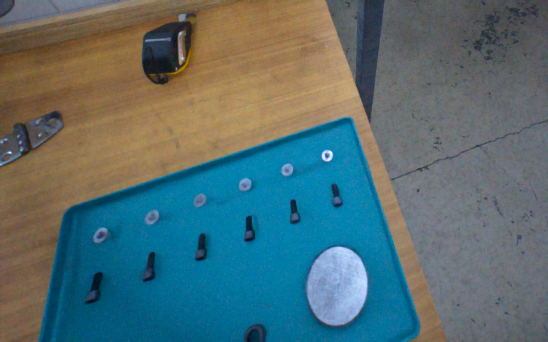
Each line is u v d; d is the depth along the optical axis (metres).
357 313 0.295
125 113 0.417
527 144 1.301
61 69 0.452
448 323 0.964
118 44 0.481
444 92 1.430
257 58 0.474
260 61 0.471
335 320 0.291
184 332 0.292
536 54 1.572
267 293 0.311
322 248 0.334
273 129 0.411
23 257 0.323
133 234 0.336
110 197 0.348
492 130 1.332
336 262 0.317
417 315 0.295
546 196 1.186
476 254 1.071
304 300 0.308
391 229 0.349
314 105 0.433
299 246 0.334
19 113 0.412
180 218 0.346
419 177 1.211
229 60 0.471
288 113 0.425
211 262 0.324
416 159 1.251
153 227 0.340
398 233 0.347
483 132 1.325
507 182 1.211
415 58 1.534
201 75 0.454
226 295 0.309
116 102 0.426
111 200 0.352
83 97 0.428
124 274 0.316
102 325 0.293
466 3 1.763
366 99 1.005
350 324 0.299
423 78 1.470
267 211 0.353
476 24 1.675
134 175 0.373
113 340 0.287
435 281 1.024
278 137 0.405
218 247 0.331
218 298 0.307
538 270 1.051
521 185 1.206
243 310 0.303
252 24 0.512
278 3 0.541
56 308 0.297
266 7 0.535
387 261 0.329
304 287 0.314
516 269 1.050
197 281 0.314
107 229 0.331
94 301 0.300
